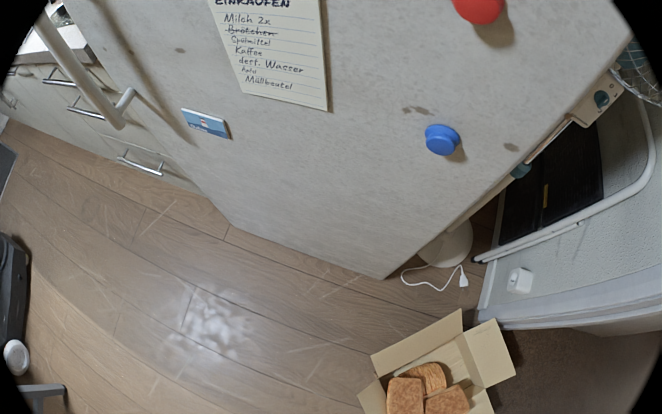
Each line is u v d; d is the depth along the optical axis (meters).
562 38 0.130
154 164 0.886
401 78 0.233
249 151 0.467
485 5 0.130
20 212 1.168
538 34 0.139
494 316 0.947
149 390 0.970
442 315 1.079
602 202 0.493
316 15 0.194
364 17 0.187
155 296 1.081
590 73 0.138
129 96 0.378
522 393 0.976
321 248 0.920
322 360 1.033
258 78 0.286
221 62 0.282
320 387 1.005
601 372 0.968
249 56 0.258
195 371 1.006
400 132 0.301
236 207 0.829
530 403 0.960
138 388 0.968
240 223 1.014
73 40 0.302
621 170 0.468
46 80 0.420
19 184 1.220
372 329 1.066
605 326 0.790
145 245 1.137
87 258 1.112
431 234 0.519
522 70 0.172
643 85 0.370
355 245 0.756
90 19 0.234
